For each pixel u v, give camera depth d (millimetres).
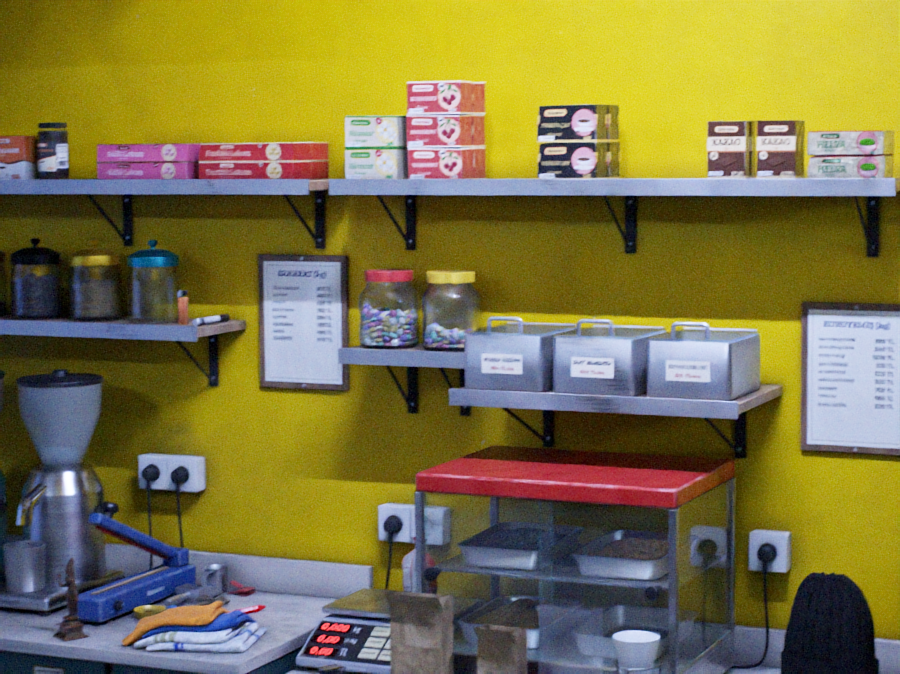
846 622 3978
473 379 4149
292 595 4694
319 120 4591
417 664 3941
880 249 4092
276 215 4659
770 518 4237
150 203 4796
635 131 4284
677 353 3964
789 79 4139
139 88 4781
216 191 4460
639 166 4287
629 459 4181
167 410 4827
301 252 4640
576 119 4121
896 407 4095
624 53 4279
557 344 4062
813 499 4195
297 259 4634
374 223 4557
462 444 4515
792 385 4192
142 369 4846
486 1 4398
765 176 3974
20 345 4987
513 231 4419
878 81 4064
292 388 4681
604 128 4151
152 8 4747
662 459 4177
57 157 4664
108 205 4845
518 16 4370
